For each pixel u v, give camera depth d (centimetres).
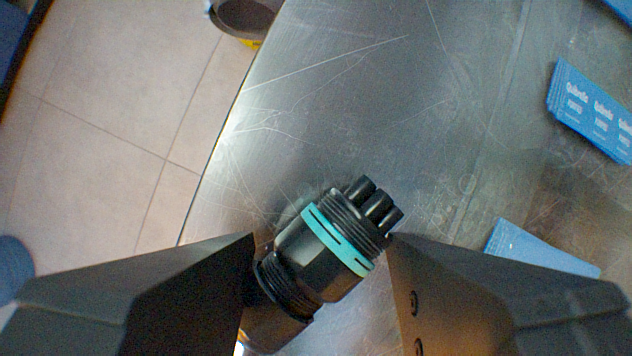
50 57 92.4
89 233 95.3
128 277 5.2
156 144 96.3
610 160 15.8
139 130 95.7
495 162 15.2
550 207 15.5
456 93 15.0
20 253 93.2
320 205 12.3
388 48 14.7
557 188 15.6
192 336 6.3
